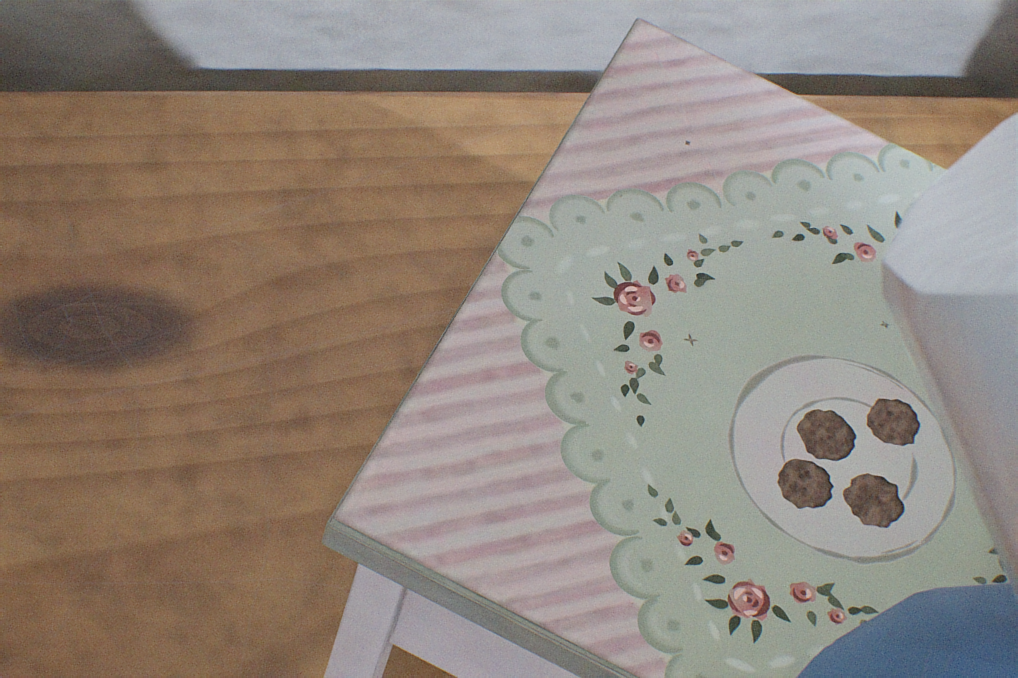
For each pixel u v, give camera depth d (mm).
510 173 353
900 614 91
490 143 355
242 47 376
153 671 300
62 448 314
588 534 245
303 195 343
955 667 87
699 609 242
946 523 253
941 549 252
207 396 323
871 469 255
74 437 315
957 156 371
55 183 336
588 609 240
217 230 337
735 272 266
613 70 278
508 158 354
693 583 244
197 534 311
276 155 346
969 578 250
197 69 379
